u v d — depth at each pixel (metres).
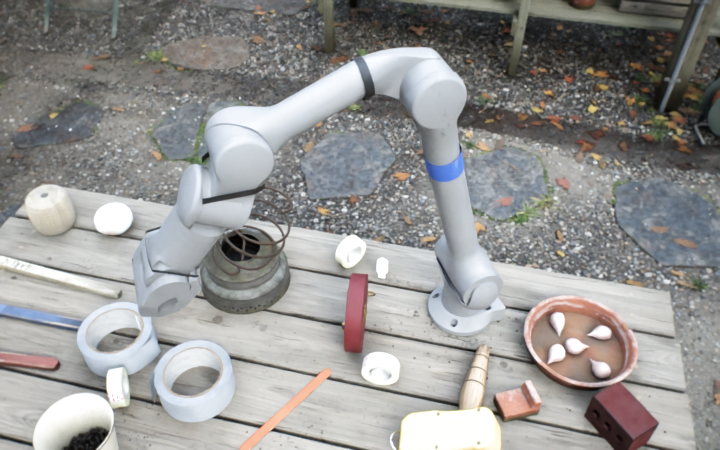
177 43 3.351
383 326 1.064
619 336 1.035
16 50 3.311
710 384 1.938
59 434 0.864
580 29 3.475
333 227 2.406
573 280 1.134
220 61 3.227
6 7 3.643
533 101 2.997
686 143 2.763
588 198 2.525
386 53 0.718
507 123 2.867
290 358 1.020
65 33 3.446
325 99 0.702
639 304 1.096
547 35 3.422
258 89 3.057
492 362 1.015
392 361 0.957
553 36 3.415
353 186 2.563
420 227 2.414
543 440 0.923
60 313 1.082
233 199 0.736
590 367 1.001
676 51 2.774
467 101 2.994
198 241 0.774
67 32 3.445
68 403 0.856
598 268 2.266
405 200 2.518
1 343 1.039
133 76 3.136
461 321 1.046
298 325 1.065
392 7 3.632
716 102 2.624
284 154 2.714
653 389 0.981
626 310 1.087
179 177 2.611
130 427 0.937
